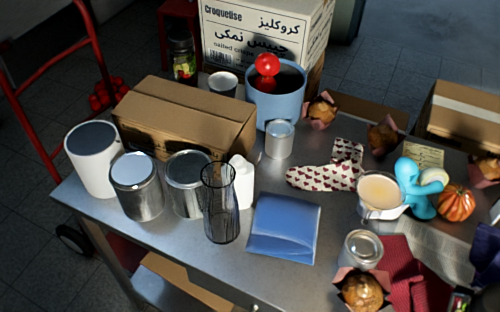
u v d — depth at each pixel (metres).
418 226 0.839
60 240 1.747
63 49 2.730
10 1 2.198
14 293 1.563
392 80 2.567
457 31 3.028
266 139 0.951
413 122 2.285
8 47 2.292
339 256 0.767
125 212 0.842
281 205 0.816
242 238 0.821
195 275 0.833
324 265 0.779
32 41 2.458
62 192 0.905
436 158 0.976
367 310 0.662
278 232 0.810
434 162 0.967
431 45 2.871
